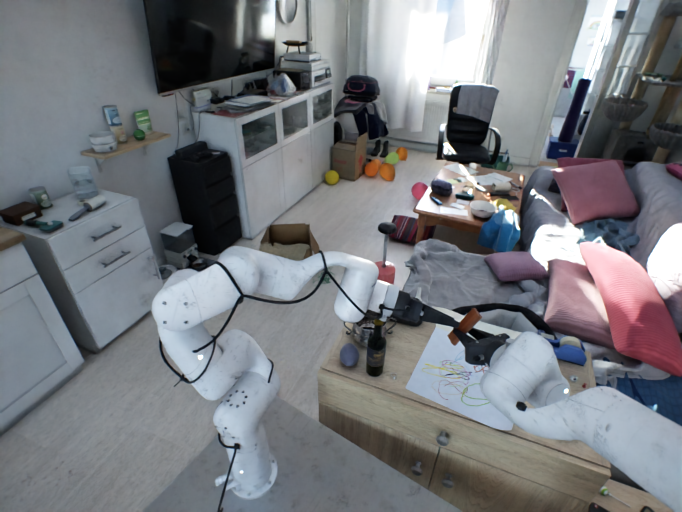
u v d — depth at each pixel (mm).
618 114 3757
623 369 1669
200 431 1872
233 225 3189
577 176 2931
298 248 2779
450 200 3129
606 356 1764
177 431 1869
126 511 1572
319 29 4494
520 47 4578
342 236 3482
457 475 1123
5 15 1767
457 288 2174
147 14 2243
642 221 2621
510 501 1091
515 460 995
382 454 1216
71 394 2023
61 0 1964
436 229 3646
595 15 6711
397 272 3039
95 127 2278
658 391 1618
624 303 1712
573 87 6985
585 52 7021
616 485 1172
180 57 2565
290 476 995
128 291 2289
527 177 4853
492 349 777
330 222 3698
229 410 800
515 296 2032
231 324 2496
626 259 1937
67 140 2146
